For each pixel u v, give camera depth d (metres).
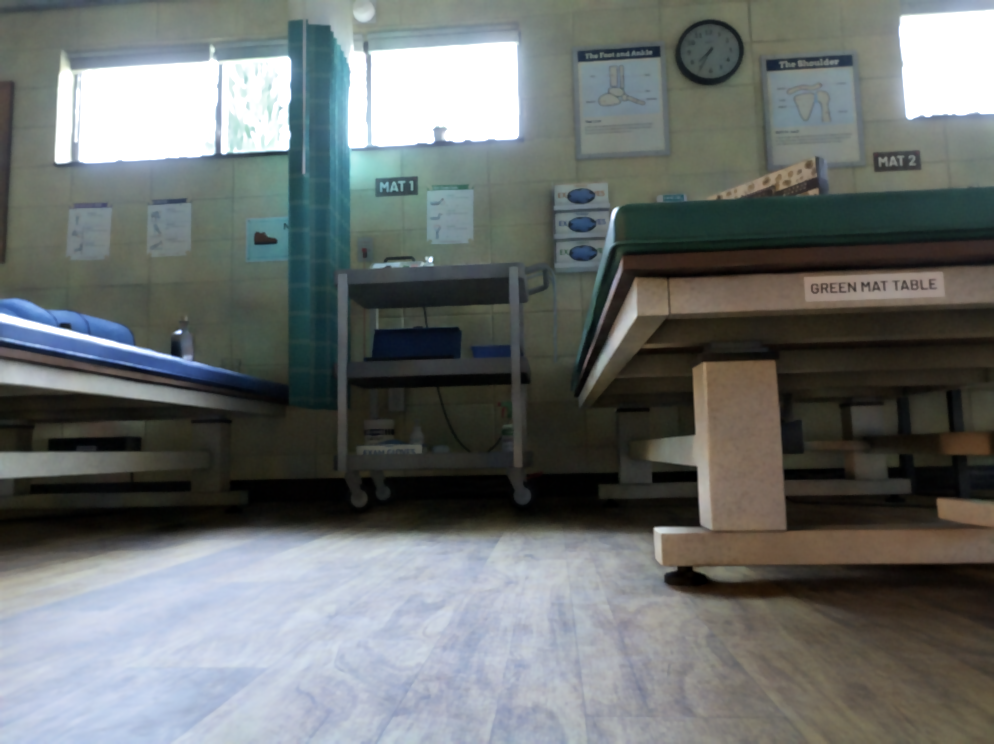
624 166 3.291
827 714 0.556
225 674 0.692
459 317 3.279
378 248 3.343
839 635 0.783
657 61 3.322
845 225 0.825
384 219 3.355
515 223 3.304
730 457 1.079
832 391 2.538
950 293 0.851
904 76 3.233
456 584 1.135
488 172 3.339
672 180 3.267
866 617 0.861
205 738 0.536
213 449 2.667
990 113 3.163
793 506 2.419
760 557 1.068
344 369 2.569
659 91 3.306
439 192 3.347
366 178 3.383
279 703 0.608
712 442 1.084
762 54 3.295
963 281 0.851
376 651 0.761
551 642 0.781
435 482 3.205
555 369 3.220
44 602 1.065
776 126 3.247
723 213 0.837
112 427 3.354
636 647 0.754
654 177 3.275
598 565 1.289
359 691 0.634
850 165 3.199
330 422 3.275
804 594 1.001
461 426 3.226
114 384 1.826
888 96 3.229
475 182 3.339
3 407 2.255
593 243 3.182
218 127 3.587
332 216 2.915
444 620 0.894
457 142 3.340
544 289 2.951
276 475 3.269
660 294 0.878
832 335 1.111
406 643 0.790
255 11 3.517
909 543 1.054
